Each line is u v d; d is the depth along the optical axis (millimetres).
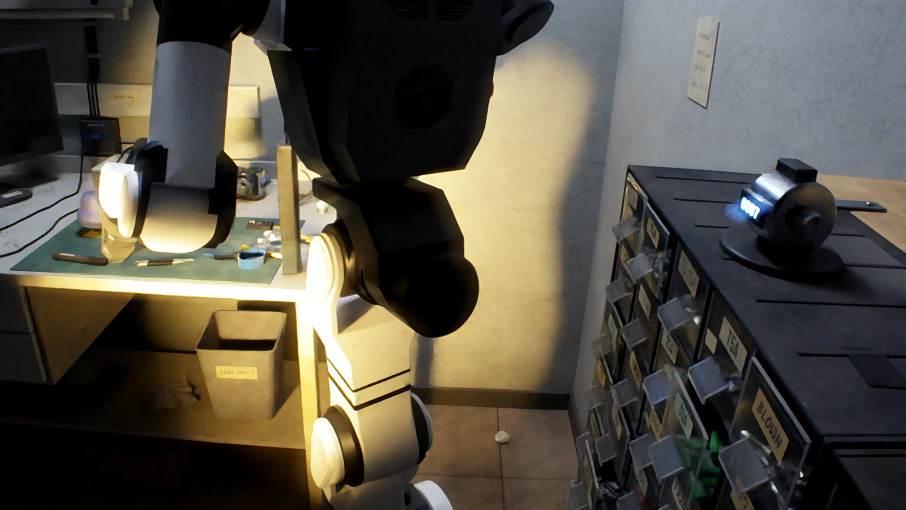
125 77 1888
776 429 262
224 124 795
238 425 1851
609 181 1918
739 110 1030
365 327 1066
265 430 1840
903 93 621
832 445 229
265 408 1858
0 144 1680
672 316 421
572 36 1836
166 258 1448
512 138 1956
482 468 2041
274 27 831
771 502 273
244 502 1852
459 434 2184
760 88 954
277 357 1849
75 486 1845
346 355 1057
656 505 419
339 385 1131
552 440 2175
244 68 1879
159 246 807
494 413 2294
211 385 1810
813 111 800
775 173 373
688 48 1274
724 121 1090
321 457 1128
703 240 399
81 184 1871
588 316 2122
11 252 1427
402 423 1135
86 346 1664
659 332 443
